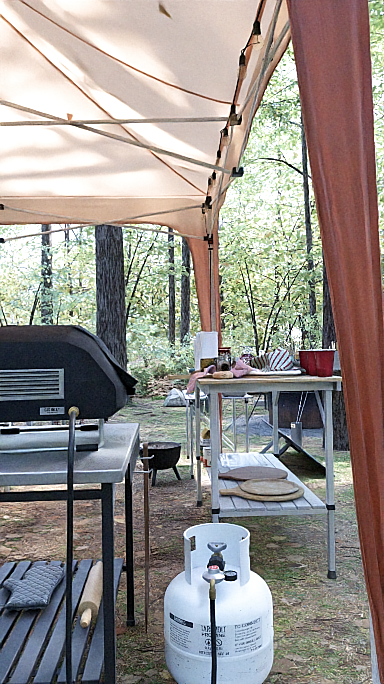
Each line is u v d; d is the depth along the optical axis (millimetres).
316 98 965
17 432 1820
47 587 1695
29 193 3876
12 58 2961
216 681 1426
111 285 9774
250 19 1875
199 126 2820
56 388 1390
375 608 963
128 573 1969
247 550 1543
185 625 1457
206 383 2261
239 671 1433
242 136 2594
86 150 3483
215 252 3892
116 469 1240
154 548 2729
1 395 1367
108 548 1265
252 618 1454
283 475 2817
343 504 3436
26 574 1805
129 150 3535
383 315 989
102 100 3026
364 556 967
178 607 1483
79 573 1864
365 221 960
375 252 989
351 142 967
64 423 5842
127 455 1414
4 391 1366
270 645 1514
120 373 1514
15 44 2913
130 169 3670
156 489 3903
